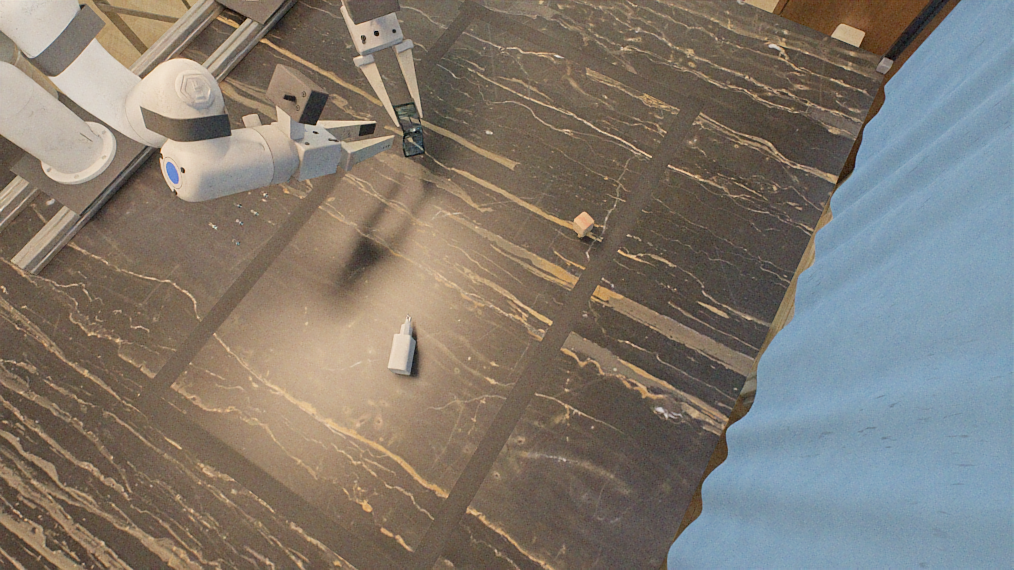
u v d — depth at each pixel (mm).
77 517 775
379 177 954
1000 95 544
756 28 1043
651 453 780
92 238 931
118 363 852
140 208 948
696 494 1447
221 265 905
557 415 802
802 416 577
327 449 796
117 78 620
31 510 780
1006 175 473
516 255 894
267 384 833
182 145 583
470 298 871
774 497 540
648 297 861
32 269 900
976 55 676
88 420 822
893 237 622
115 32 2082
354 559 744
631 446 784
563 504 760
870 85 989
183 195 611
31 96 801
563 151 961
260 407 821
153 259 913
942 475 353
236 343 857
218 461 795
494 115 992
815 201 911
